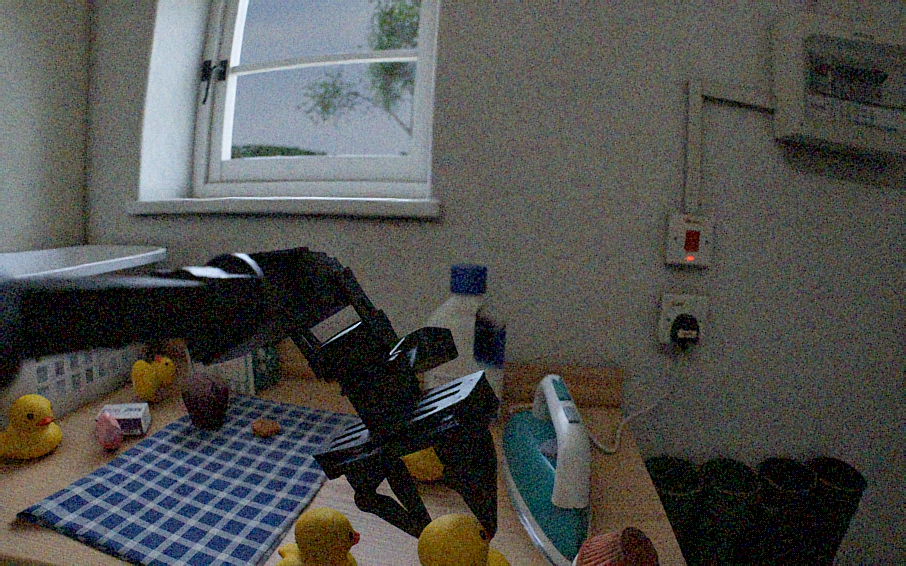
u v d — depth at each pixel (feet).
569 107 2.618
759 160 2.532
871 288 2.555
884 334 2.590
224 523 1.449
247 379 2.636
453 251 2.826
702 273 2.689
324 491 1.787
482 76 2.638
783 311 2.663
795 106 2.196
